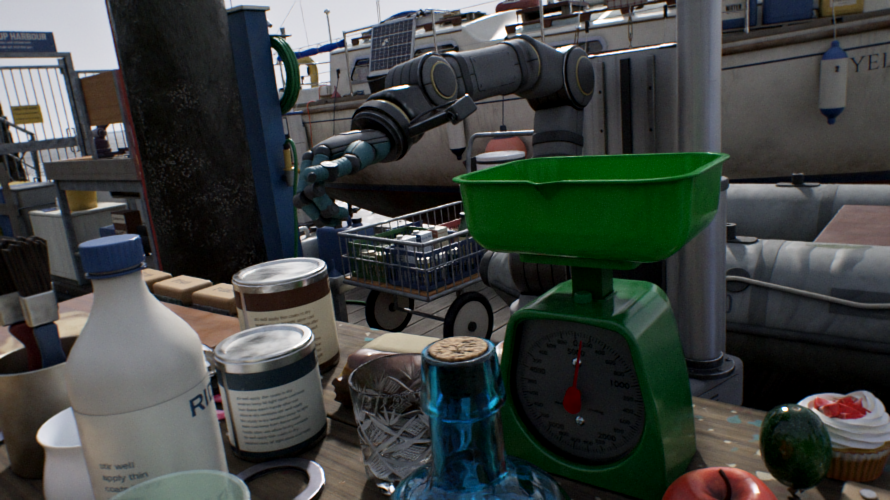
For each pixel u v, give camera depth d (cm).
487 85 74.8
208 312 97.9
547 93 86.9
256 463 56.4
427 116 65.7
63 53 775.8
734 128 443.4
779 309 157.6
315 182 54.5
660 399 44.5
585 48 464.4
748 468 48.7
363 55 659.8
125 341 37.0
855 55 401.3
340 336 85.8
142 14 225.9
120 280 37.6
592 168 53.8
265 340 58.9
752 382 228.6
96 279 37.5
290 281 70.1
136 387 36.6
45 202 546.0
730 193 255.8
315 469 53.4
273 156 291.4
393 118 62.0
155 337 37.8
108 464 37.4
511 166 54.8
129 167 377.5
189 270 249.1
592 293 48.4
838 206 229.5
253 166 297.1
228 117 246.6
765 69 418.7
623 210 39.6
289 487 52.2
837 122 424.1
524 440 50.8
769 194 246.6
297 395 56.1
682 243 40.4
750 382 228.8
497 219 45.4
